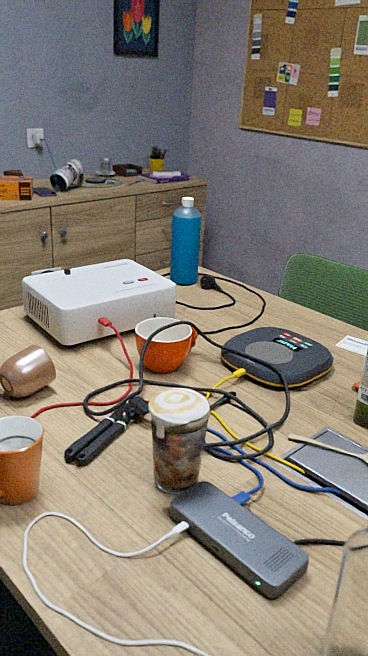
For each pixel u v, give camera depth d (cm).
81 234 253.5
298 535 76.9
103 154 298.4
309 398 109.0
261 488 85.1
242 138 307.1
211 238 343.7
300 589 69.0
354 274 160.1
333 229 280.4
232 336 132.0
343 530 78.2
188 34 309.5
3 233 227.4
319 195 281.2
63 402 103.4
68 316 117.3
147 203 273.7
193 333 120.1
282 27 271.1
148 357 111.7
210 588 68.4
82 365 116.1
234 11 290.0
